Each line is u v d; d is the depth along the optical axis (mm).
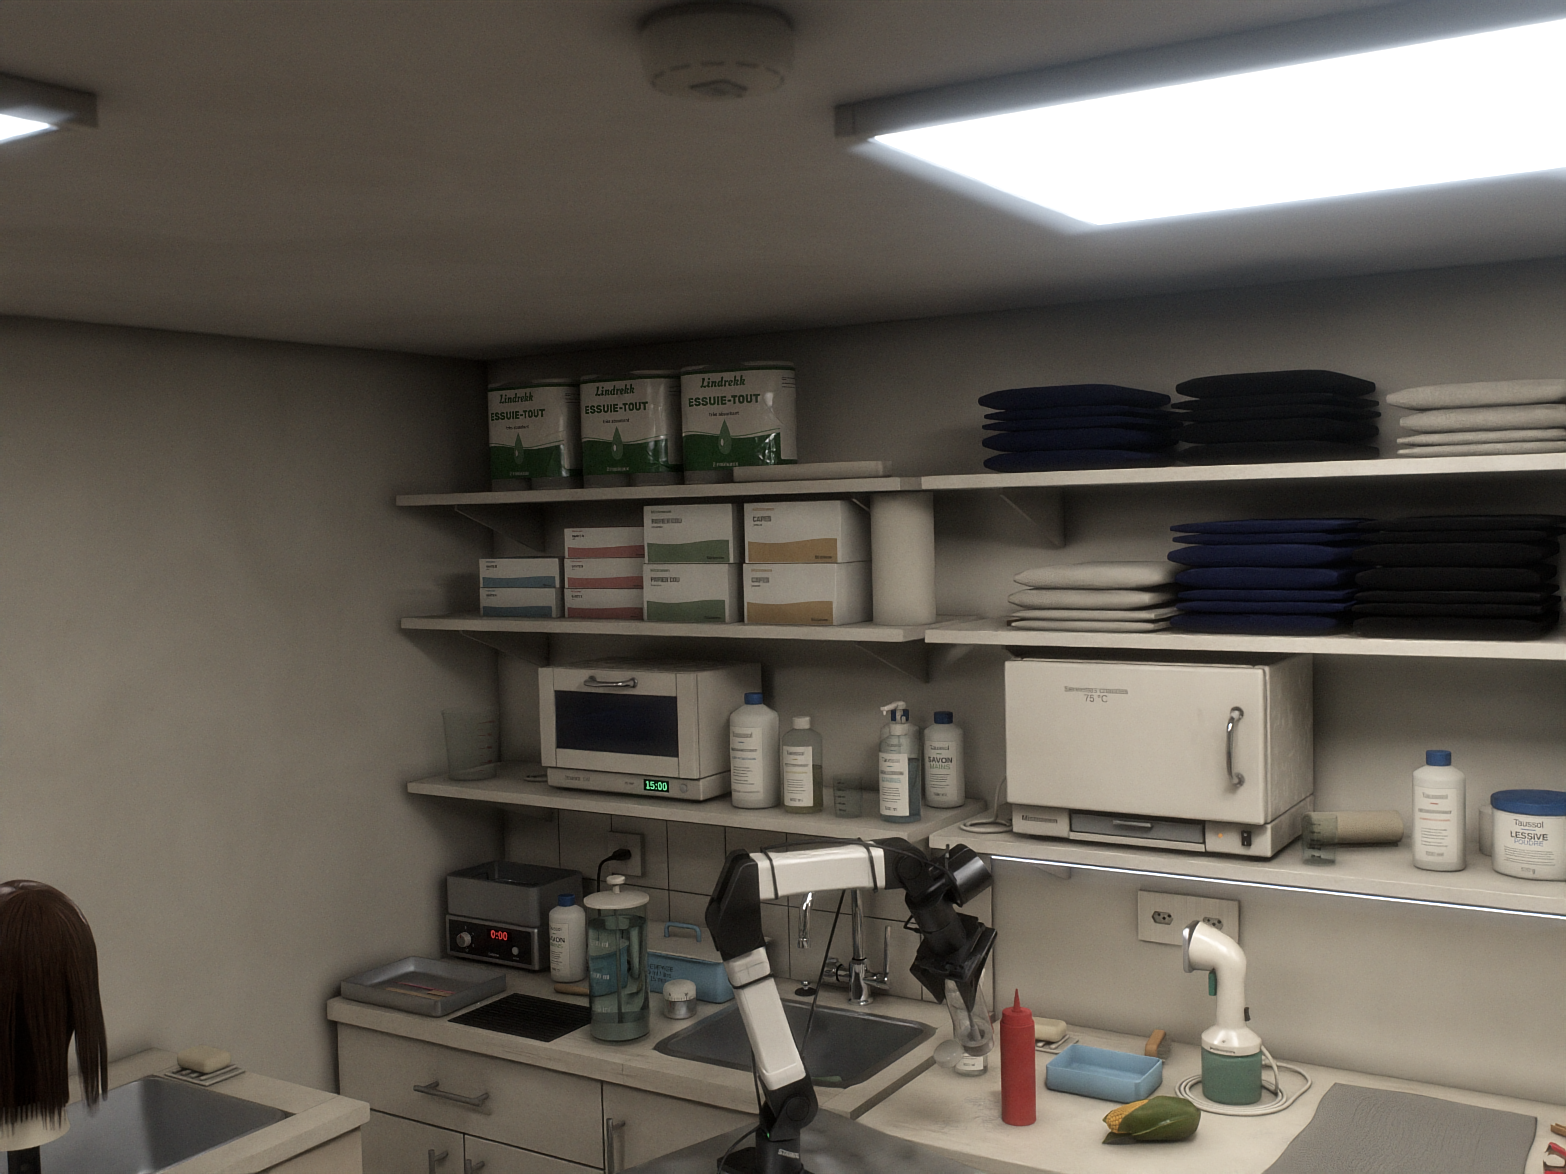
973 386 2877
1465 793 2278
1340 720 2562
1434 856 2271
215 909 2903
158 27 1088
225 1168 2266
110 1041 2721
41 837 2609
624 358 3302
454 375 3422
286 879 3042
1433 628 2188
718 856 3237
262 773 2992
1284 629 2306
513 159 1521
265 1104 2503
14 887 1997
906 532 2690
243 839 2956
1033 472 2480
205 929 2885
